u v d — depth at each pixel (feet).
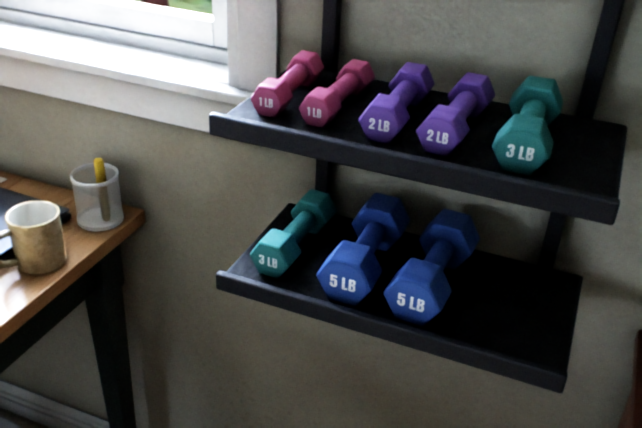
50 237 3.779
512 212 3.505
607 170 2.665
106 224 4.232
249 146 3.931
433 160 2.582
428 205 3.670
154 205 4.429
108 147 4.346
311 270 3.386
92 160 4.451
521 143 2.543
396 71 3.389
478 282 3.358
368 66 3.170
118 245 4.472
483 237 3.634
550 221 3.379
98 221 4.313
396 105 2.729
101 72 3.939
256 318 4.555
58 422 5.990
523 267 3.474
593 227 3.381
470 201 3.565
